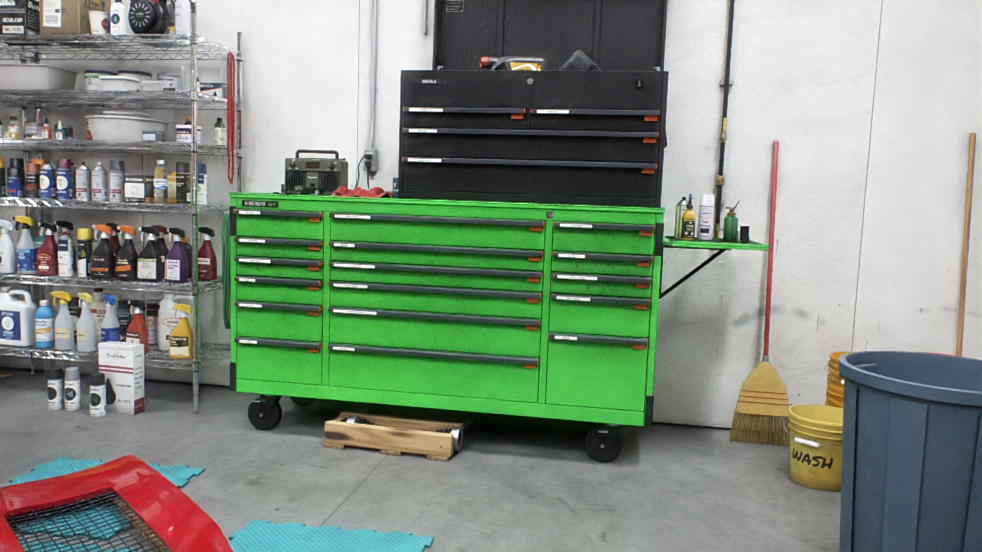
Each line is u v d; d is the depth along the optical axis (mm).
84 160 4142
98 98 3891
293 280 3210
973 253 3388
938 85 3347
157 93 3613
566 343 3053
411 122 3150
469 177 3129
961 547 1867
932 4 3320
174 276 3651
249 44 3905
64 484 2534
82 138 4131
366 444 3171
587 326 3031
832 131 3444
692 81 3532
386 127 3818
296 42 3859
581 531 2484
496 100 3077
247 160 3971
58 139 3842
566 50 3581
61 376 3614
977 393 1794
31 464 2906
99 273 3704
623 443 3407
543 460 3149
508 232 3051
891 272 3458
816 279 3519
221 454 3087
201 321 4111
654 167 2963
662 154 2981
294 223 3213
